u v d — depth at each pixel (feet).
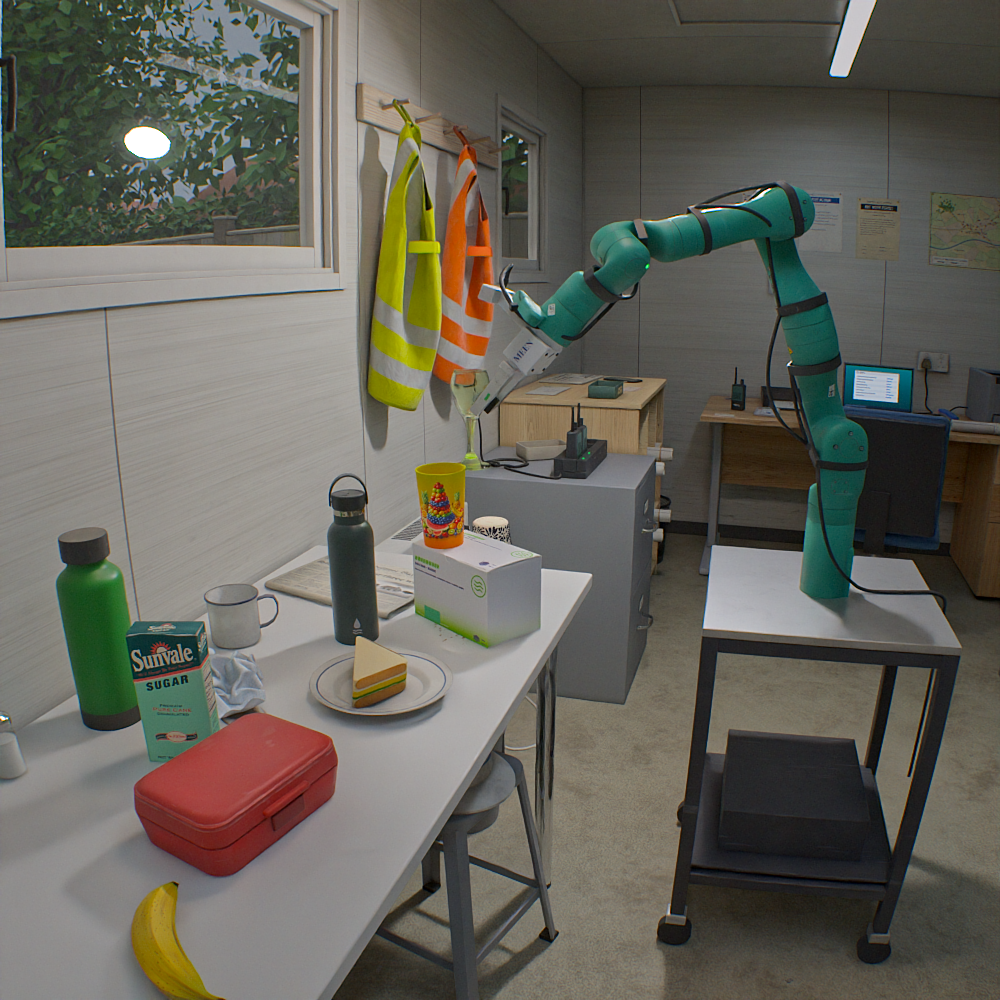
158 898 2.186
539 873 4.962
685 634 10.071
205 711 3.034
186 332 4.268
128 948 2.103
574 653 8.416
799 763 5.417
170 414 4.218
